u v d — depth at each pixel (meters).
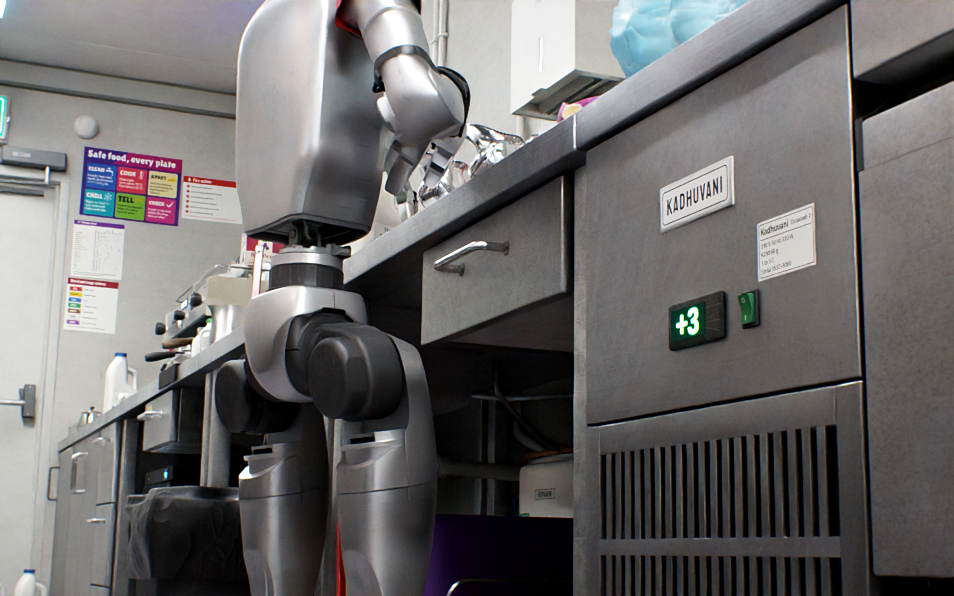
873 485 0.876
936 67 0.908
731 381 1.038
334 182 1.519
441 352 2.565
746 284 1.031
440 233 1.651
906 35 0.885
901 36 0.890
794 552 0.947
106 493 4.098
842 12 0.951
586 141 1.285
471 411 3.462
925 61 0.898
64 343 5.528
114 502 4.033
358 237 1.591
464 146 3.675
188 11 5.073
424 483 1.458
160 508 2.288
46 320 5.557
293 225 1.586
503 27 3.495
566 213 1.371
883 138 0.898
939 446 0.823
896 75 0.925
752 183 1.035
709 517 1.111
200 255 5.818
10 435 5.444
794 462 0.956
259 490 1.598
